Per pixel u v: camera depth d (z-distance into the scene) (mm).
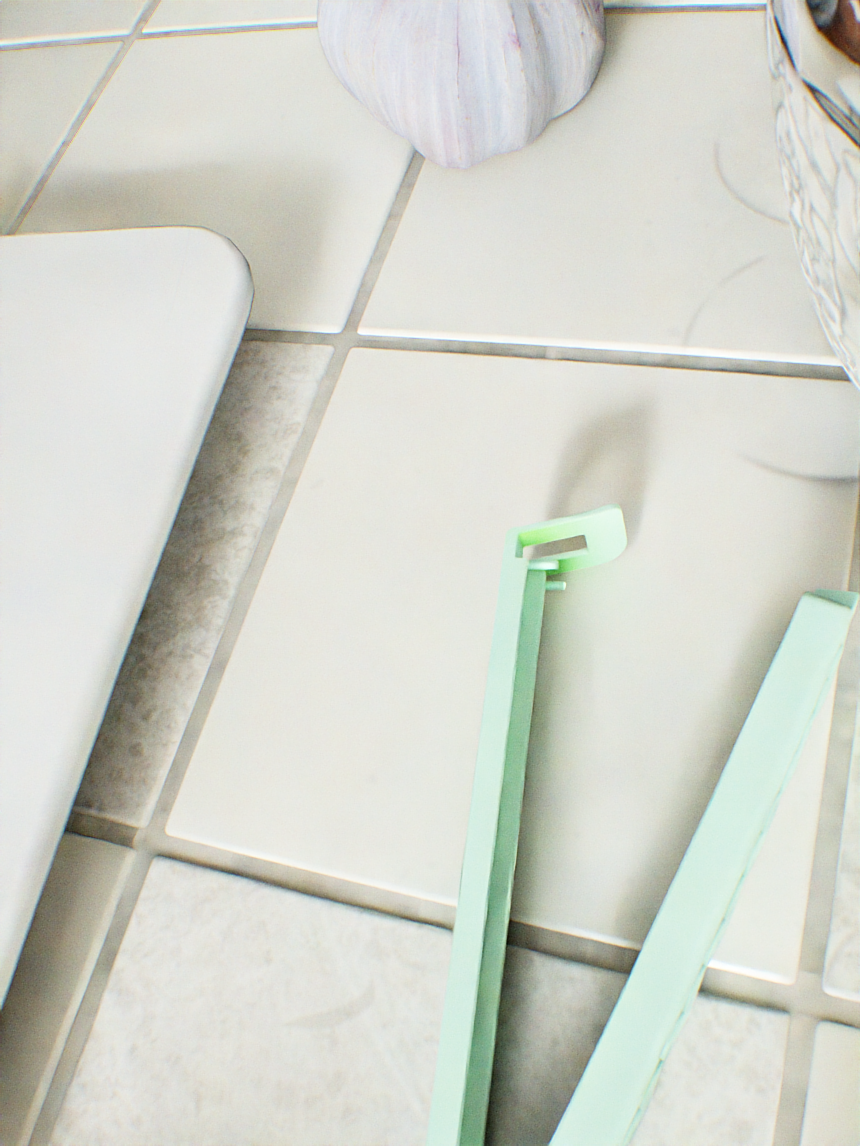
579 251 184
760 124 189
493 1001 122
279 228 206
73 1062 138
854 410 157
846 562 146
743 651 143
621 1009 112
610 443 164
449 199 198
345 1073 129
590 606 152
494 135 181
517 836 131
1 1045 141
